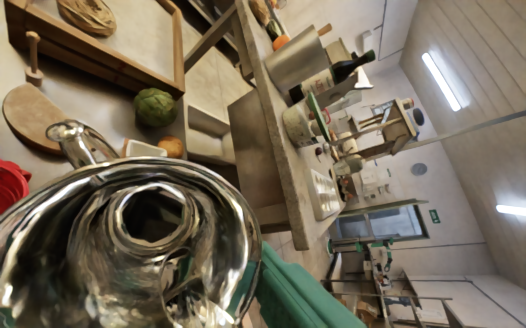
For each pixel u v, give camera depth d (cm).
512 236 201.5
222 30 54.6
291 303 5.2
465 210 276.5
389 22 255.8
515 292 203.1
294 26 243.2
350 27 257.0
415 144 161.1
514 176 176.1
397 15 245.3
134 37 36.6
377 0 219.7
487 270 252.4
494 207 219.4
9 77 21.9
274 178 39.3
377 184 365.8
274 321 6.4
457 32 185.3
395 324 203.0
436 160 307.3
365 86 80.4
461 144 249.9
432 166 310.4
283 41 53.4
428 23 224.7
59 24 22.5
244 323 56.4
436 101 276.3
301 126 33.6
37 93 22.5
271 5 162.9
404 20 255.1
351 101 392.6
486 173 216.7
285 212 33.3
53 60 26.9
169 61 44.4
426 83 285.8
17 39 22.3
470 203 271.0
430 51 244.1
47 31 22.4
